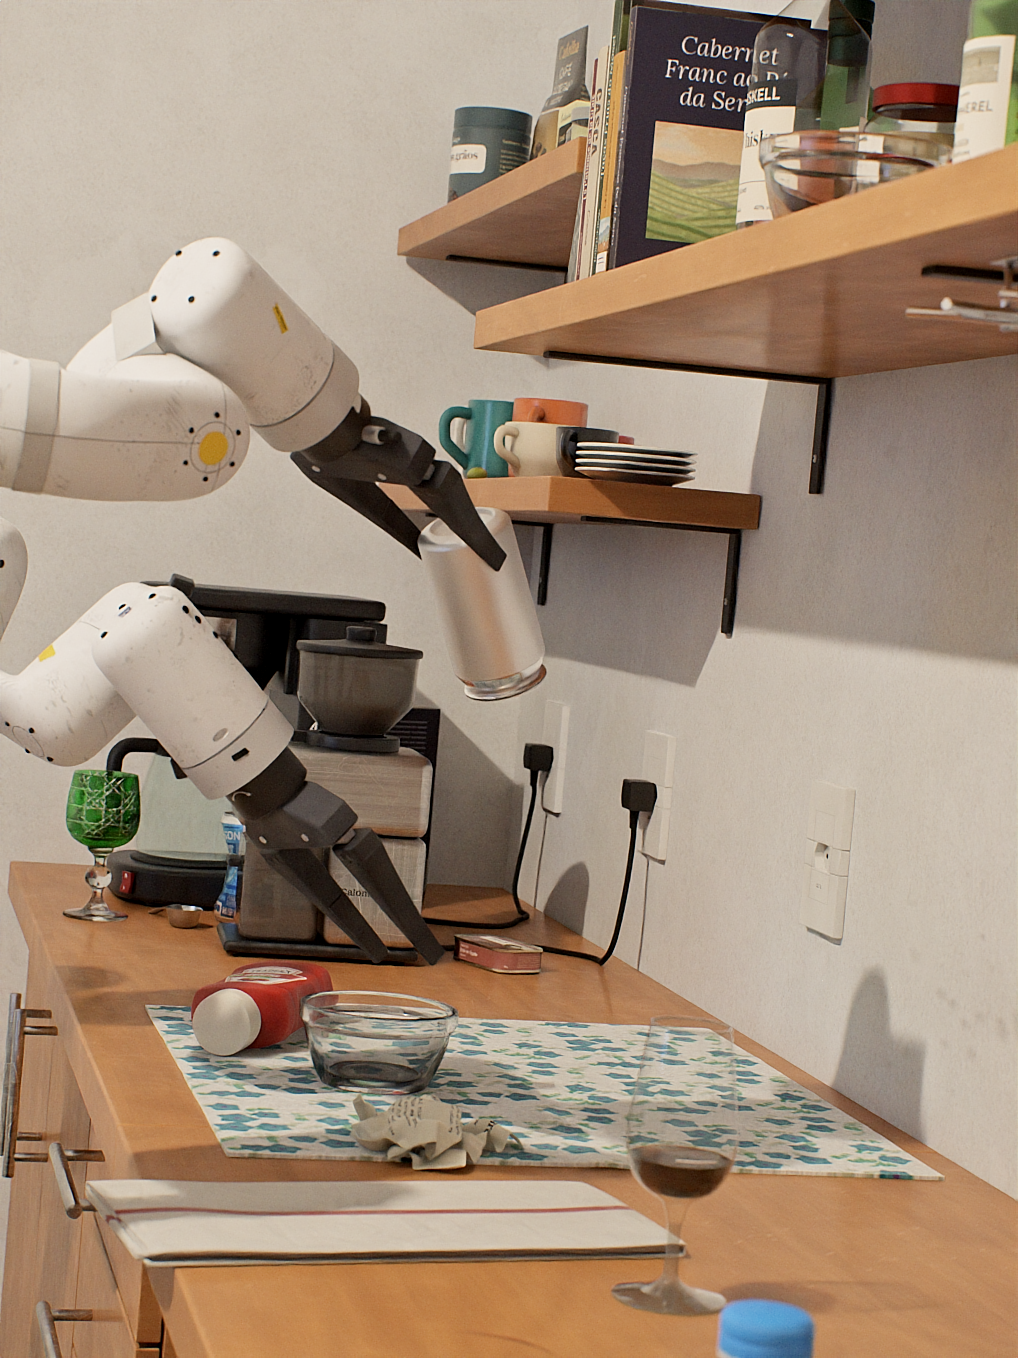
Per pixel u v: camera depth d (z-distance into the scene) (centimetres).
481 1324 145.0
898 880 211.3
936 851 204.5
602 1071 217.9
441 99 326.9
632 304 184.9
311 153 323.9
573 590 313.1
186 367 163.4
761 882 242.5
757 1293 156.0
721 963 251.8
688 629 268.9
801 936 231.6
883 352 203.1
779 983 236.1
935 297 162.3
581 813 303.0
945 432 208.5
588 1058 223.0
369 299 326.6
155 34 318.9
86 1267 229.1
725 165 213.9
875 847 216.5
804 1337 110.3
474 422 306.3
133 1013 228.0
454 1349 140.1
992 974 193.2
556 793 311.2
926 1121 202.9
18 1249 304.3
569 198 261.1
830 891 223.0
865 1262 165.3
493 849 334.9
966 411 204.8
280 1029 213.3
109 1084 198.5
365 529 328.5
